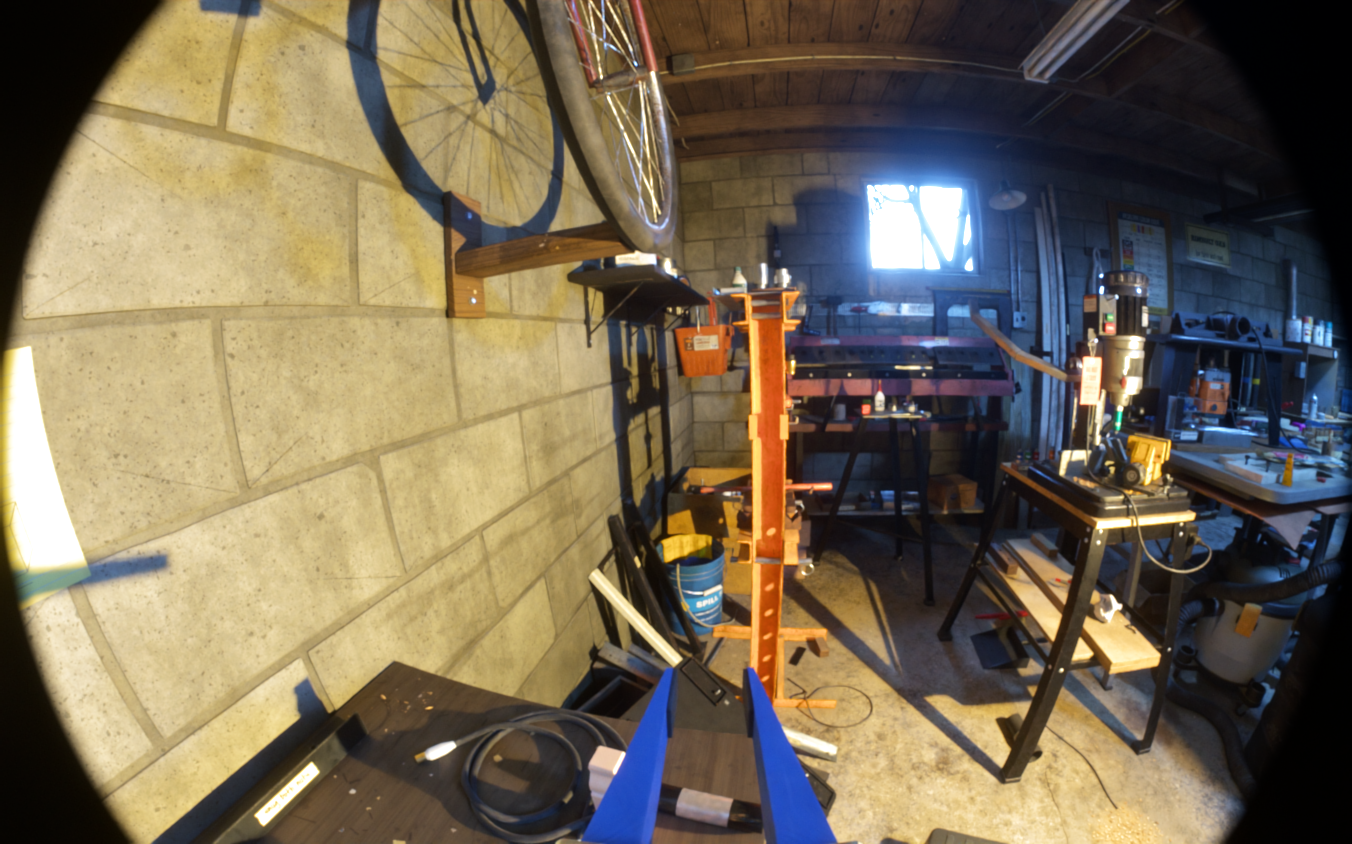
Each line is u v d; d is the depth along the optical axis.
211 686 0.264
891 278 2.459
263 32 0.250
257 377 0.355
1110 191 1.913
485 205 0.751
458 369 0.716
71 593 0.148
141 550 0.220
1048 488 1.007
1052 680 0.817
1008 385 2.014
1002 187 1.894
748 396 2.827
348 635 0.460
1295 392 1.378
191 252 0.259
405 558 0.582
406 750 0.376
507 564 0.856
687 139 2.528
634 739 0.122
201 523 0.287
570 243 0.610
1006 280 2.278
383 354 0.545
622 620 1.539
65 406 0.154
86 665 0.145
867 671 1.446
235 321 0.322
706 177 2.553
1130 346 0.784
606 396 1.423
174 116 0.197
